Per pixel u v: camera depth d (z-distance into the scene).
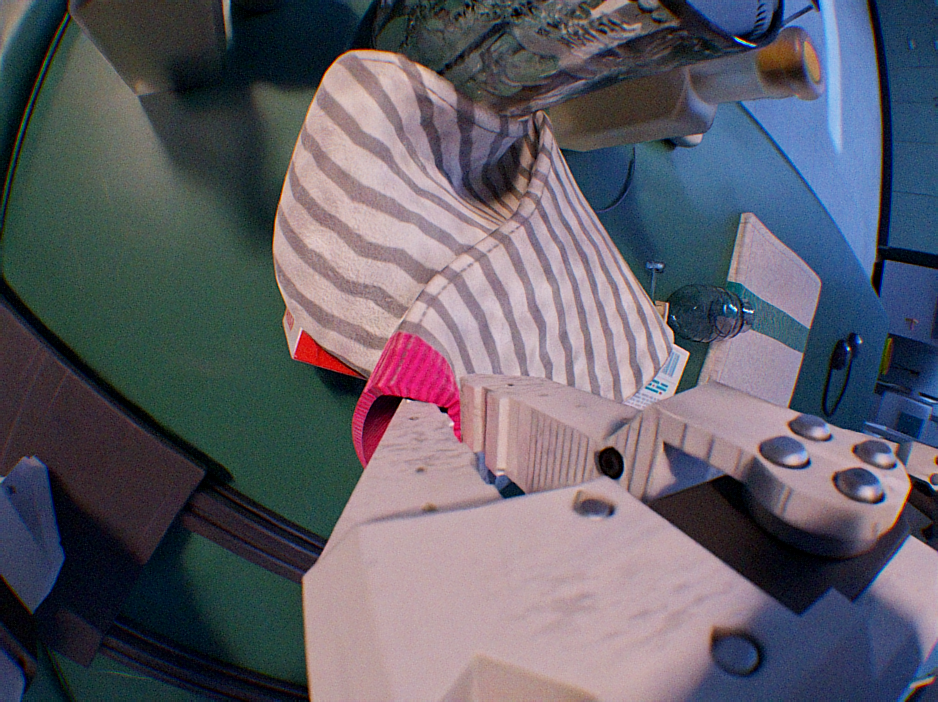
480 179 0.157
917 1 1.442
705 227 0.273
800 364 0.393
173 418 0.156
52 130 0.107
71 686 0.144
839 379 0.506
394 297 0.111
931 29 1.425
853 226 1.893
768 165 0.306
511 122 0.120
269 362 0.171
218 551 0.176
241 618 0.187
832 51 1.530
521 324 0.129
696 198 0.262
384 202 0.101
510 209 0.178
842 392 0.528
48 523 0.107
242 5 0.123
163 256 0.142
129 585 0.133
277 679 0.205
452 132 0.115
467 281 0.115
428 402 0.088
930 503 0.119
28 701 0.120
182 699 0.177
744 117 0.281
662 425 0.053
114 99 0.117
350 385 0.190
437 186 0.122
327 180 0.098
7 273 0.112
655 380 0.191
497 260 0.122
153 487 0.133
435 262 0.114
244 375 0.167
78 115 0.112
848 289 0.459
